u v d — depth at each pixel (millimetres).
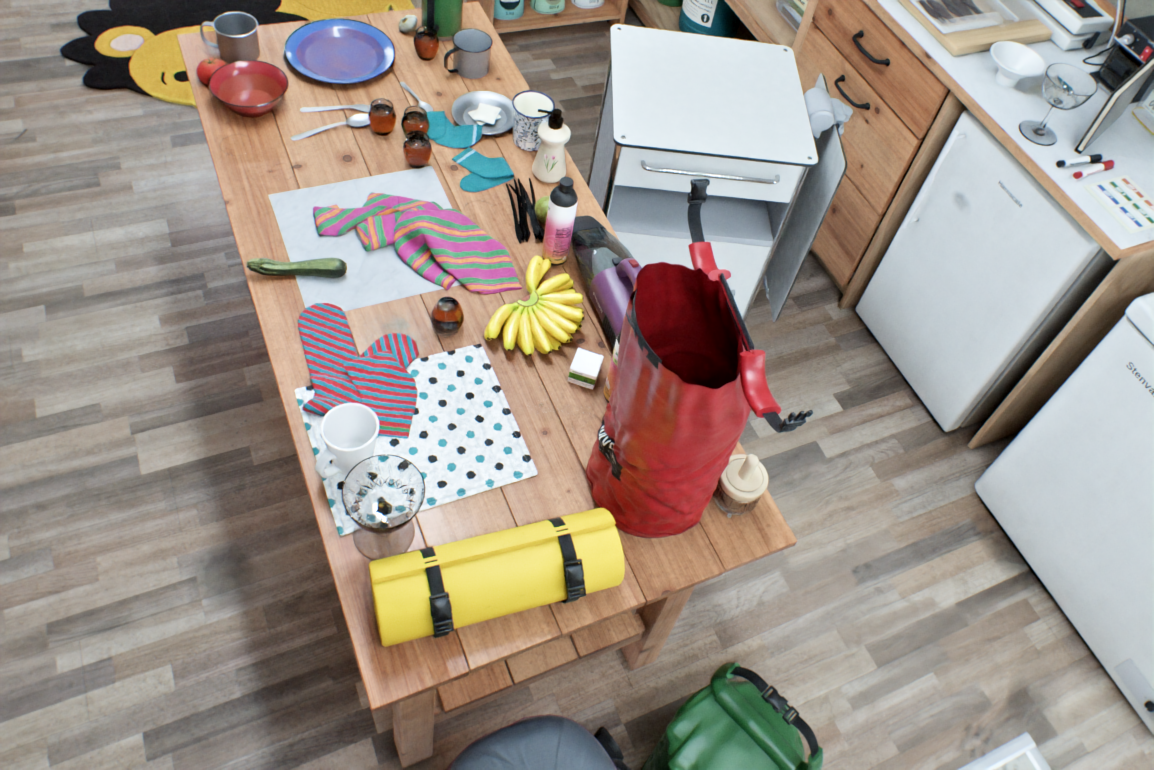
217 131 2006
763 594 2362
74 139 2950
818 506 2550
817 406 2765
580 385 1741
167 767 1912
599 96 3516
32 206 2757
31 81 3080
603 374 1769
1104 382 2145
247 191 1912
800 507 2539
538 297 1807
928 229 2592
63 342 2489
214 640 2080
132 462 2310
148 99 3116
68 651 2018
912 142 2530
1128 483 2149
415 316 1782
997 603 2453
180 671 2029
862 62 2635
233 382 2497
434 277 1834
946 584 2464
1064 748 2239
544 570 1395
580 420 1696
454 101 2165
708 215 2318
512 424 1662
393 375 1676
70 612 2068
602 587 1447
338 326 1734
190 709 1986
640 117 2086
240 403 2461
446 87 2221
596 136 2508
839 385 2828
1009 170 2293
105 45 3227
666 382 1232
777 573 2405
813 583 2404
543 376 1743
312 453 1569
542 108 2120
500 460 1613
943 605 2424
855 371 2873
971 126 2369
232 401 2461
